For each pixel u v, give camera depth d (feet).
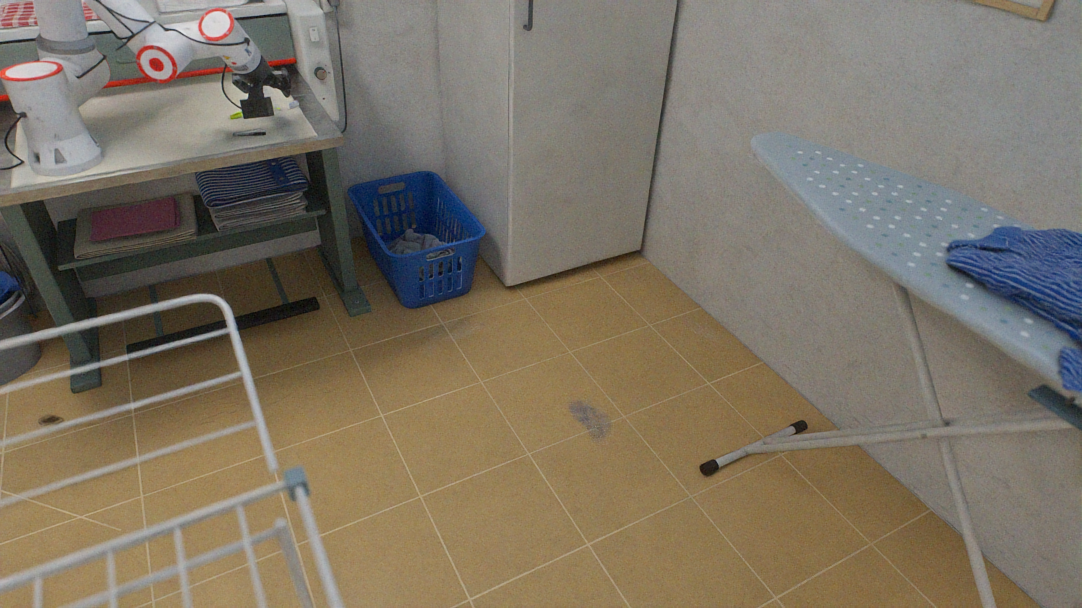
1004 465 5.616
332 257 8.584
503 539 5.976
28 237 6.476
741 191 7.480
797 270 7.060
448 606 5.489
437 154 9.524
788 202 6.928
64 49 5.117
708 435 6.981
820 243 6.703
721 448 6.853
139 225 7.223
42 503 6.115
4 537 5.846
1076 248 4.265
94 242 7.017
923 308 5.896
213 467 6.480
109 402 7.081
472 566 5.767
